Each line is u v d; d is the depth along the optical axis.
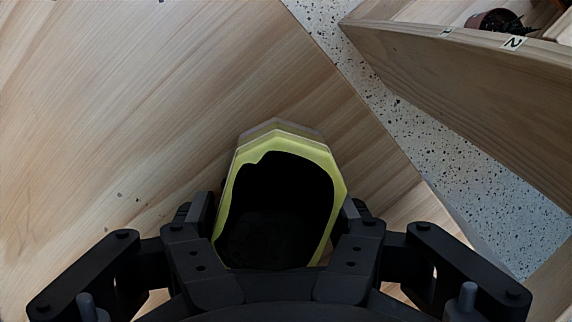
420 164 1.002
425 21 0.546
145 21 0.165
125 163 0.184
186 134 0.182
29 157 0.178
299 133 0.168
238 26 0.169
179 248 0.118
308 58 0.176
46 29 0.161
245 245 0.163
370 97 0.941
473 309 0.106
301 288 0.110
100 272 0.111
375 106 0.948
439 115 0.621
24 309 0.206
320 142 0.166
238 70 0.175
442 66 0.419
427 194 0.200
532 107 0.272
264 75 0.177
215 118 0.181
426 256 0.131
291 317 0.055
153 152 0.183
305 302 0.060
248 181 0.155
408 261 0.141
